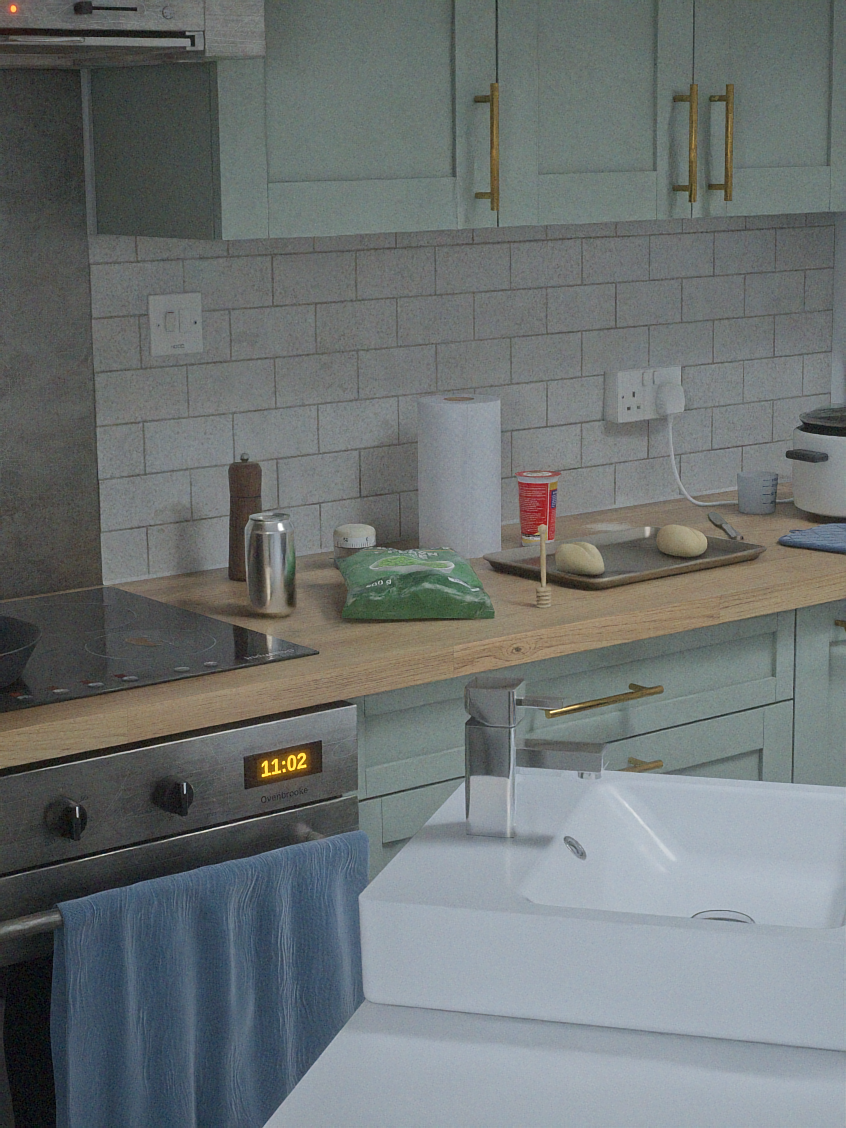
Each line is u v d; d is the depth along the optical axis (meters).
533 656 2.771
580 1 3.047
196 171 2.766
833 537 3.304
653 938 1.838
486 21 2.942
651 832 2.221
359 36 2.831
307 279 3.216
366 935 1.916
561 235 3.501
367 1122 1.709
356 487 3.327
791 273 3.834
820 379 3.919
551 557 3.230
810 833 2.185
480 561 3.215
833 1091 1.754
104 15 2.453
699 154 3.216
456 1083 1.777
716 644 3.040
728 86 3.176
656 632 2.898
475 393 3.441
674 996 1.848
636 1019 1.864
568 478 3.586
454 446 3.205
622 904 2.057
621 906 2.052
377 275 3.292
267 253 3.167
